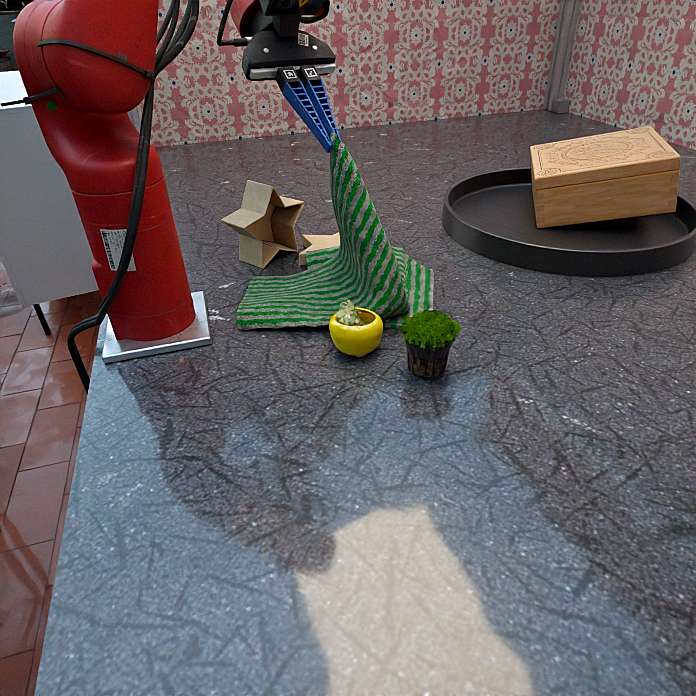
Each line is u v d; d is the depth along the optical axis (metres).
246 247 0.780
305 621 0.341
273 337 0.621
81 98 0.447
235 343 0.612
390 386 0.539
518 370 0.555
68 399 1.818
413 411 0.506
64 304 2.380
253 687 0.310
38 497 1.465
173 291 0.588
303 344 0.607
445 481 0.434
